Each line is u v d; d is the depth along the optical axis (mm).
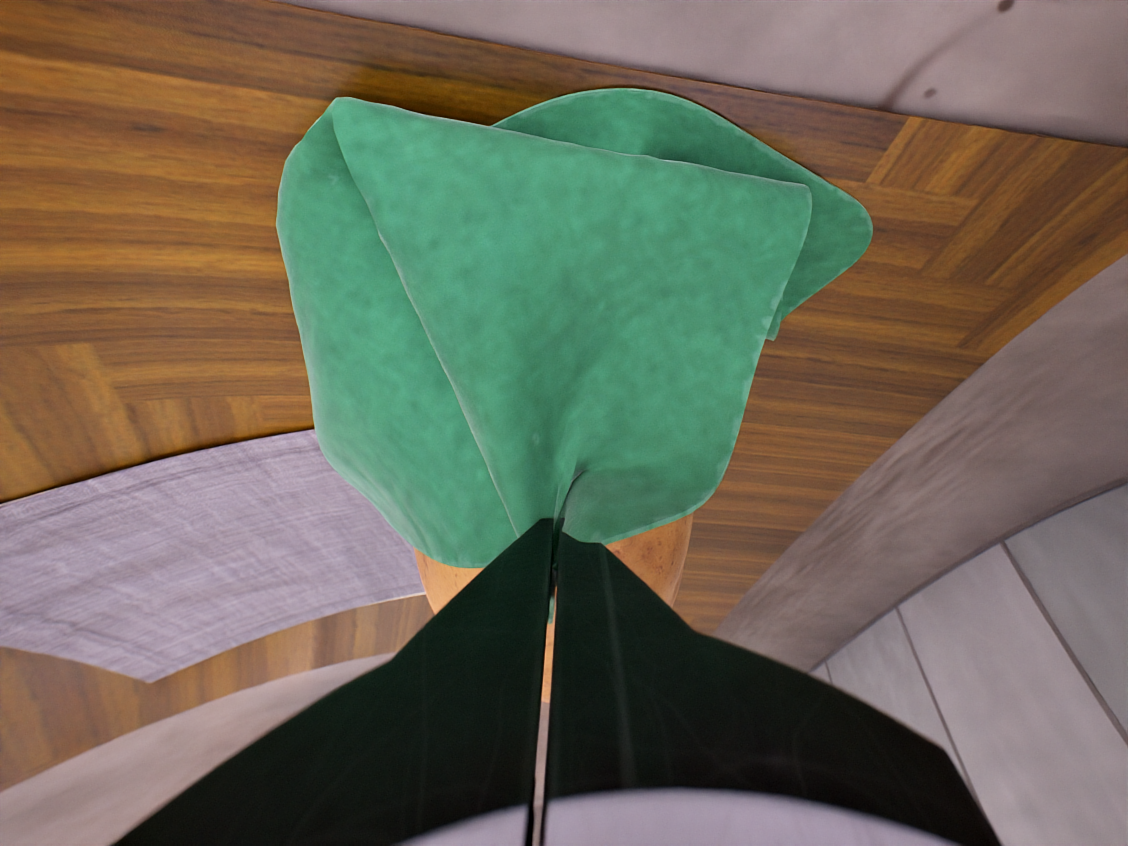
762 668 73
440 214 118
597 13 125
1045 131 151
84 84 131
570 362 126
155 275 168
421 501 142
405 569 308
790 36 131
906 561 338
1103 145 152
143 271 167
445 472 138
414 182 119
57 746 349
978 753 333
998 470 271
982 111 146
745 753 64
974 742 334
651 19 127
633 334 133
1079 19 132
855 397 228
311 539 277
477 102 136
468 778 61
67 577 259
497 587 89
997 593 314
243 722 404
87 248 160
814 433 246
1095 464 262
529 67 130
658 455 126
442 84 132
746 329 137
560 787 61
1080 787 296
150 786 418
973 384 228
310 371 155
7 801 374
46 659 299
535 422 120
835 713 68
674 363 135
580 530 108
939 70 138
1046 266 181
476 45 126
